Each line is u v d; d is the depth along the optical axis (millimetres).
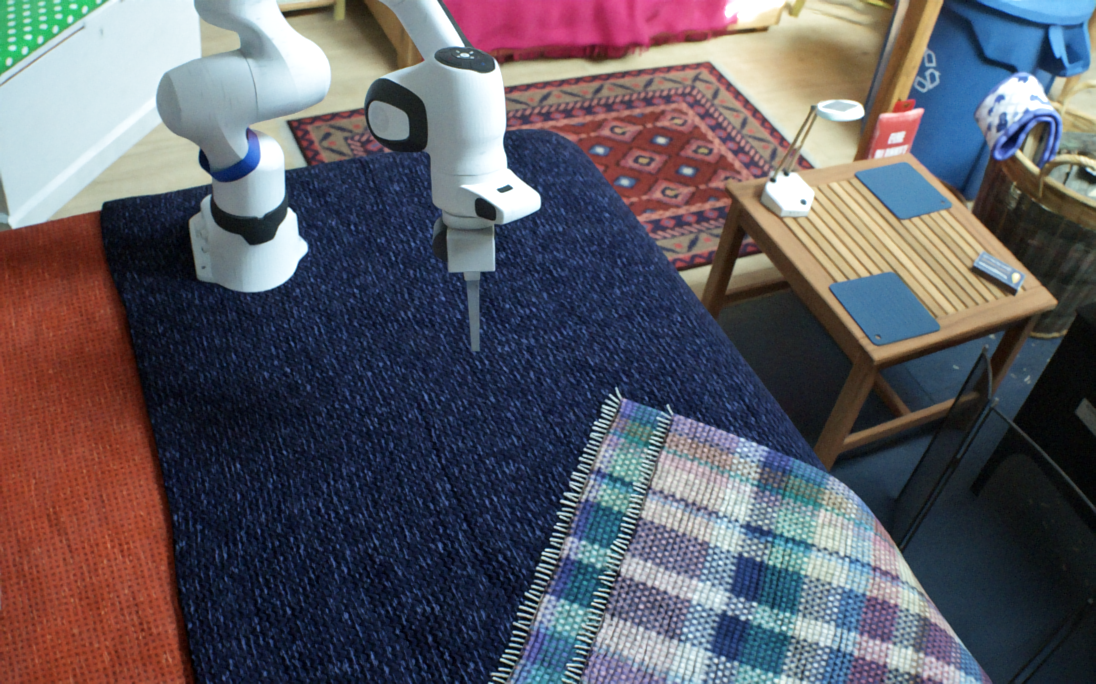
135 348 1581
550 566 1410
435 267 1794
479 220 1273
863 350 2068
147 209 1809
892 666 1352
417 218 1876
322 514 1428
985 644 2127
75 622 1267
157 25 2863
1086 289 2680
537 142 2081
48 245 1728
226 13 1404
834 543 1485
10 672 1204
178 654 1263
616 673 1303
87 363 1578
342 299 1715
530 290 1783
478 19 3224
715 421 1632
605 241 1895
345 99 3217
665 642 1344
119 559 1341
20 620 1255
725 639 1357
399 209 1887
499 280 1791
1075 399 2077
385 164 1976
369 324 1684
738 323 2720
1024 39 2794
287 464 1477
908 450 2488
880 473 2427
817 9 4070
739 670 1327
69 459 1439
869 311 2129
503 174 1261
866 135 2670
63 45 2514
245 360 1599
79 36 2560
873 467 2438
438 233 1286
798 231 2291
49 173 2656
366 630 1315
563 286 1800
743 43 3777
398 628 1324
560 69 3482
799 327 2739
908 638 1385
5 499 1375
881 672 1344
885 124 2559
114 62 2743
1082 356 2038
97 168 2828
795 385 2592
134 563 1340
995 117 2568
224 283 1697
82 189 2790
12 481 1397
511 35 3308
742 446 1582
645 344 1729
